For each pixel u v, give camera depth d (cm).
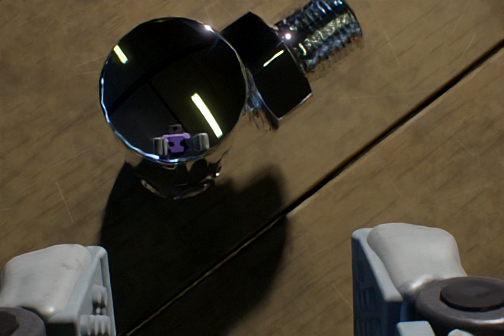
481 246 28.1
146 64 19.8
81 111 28.0
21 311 11.0
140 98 19.7
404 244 12.1
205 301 27.4
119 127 19.6
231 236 27.8
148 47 19.9
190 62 19.9
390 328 11.1
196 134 19.7
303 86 24.2
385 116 28.6
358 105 28.6
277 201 28.0
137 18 28.6
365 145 28.5
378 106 28.6
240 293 27.5
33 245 27.4
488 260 28.1
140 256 27.5
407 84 28.8
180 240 27.7
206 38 20.0
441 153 28.5
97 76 28.2
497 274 28.0
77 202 27.6
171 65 19.9
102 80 19.7
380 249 12.2
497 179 28.4
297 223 27.9
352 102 28.6
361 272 12.5
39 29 28.3
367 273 12.1
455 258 12.1
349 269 27.8
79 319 11.2
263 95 23.8
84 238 27.5
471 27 29.2
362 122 28.5
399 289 11.1
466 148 28.5
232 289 27.5
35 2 28.4
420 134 28.5
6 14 28.3
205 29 20.0
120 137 19.6
